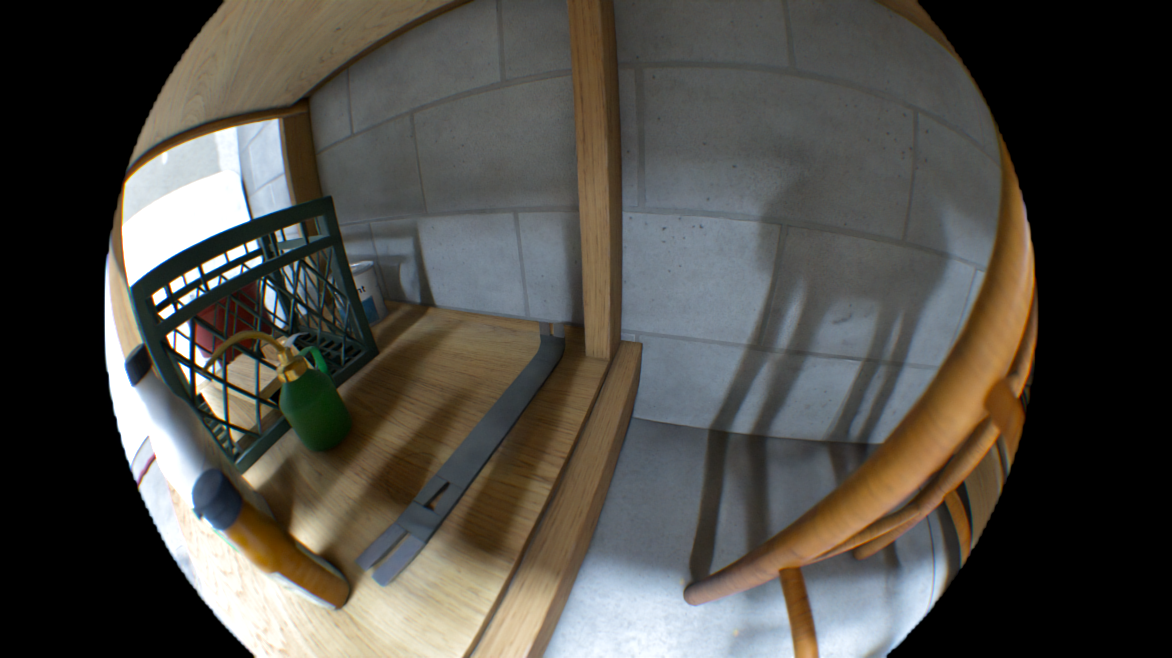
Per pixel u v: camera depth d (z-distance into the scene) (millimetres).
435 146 476
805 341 410
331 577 144
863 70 210
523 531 229
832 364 406
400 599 162
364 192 583
